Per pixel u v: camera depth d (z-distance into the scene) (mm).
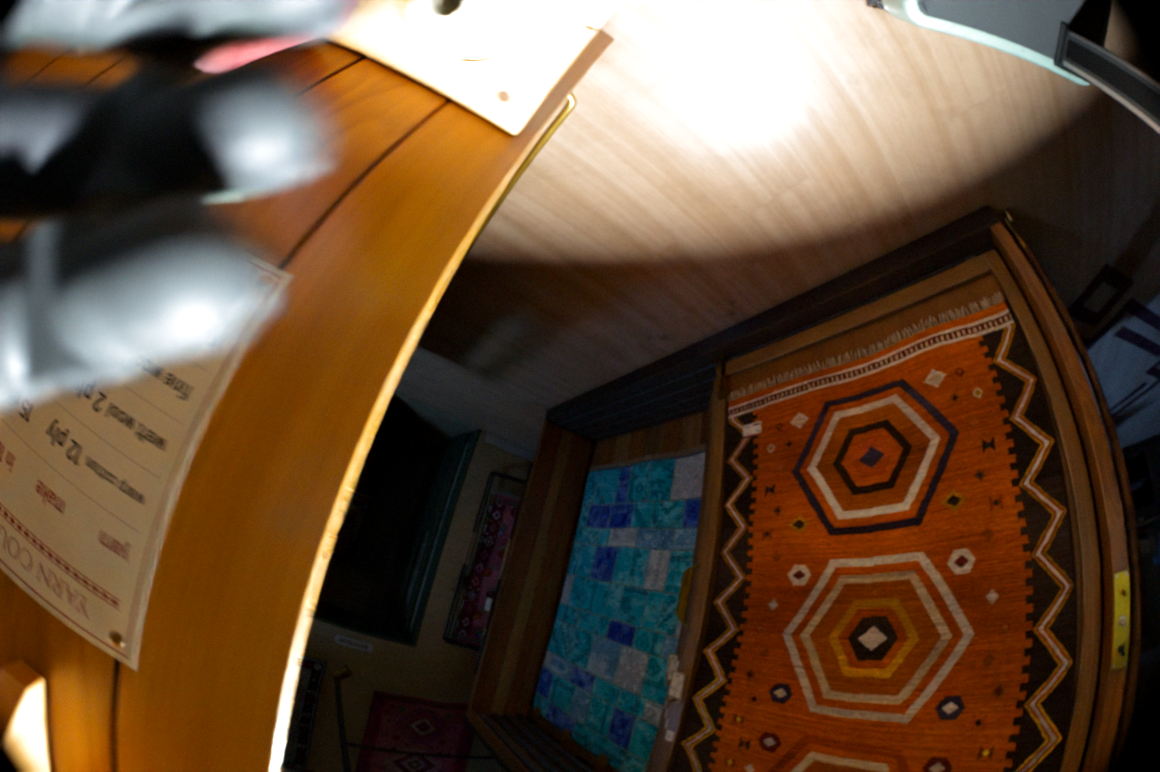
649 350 1819
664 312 1554
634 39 665
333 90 228
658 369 1828
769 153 836
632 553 1940
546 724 1714
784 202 954
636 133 906
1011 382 534
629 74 754
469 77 275
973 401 626
